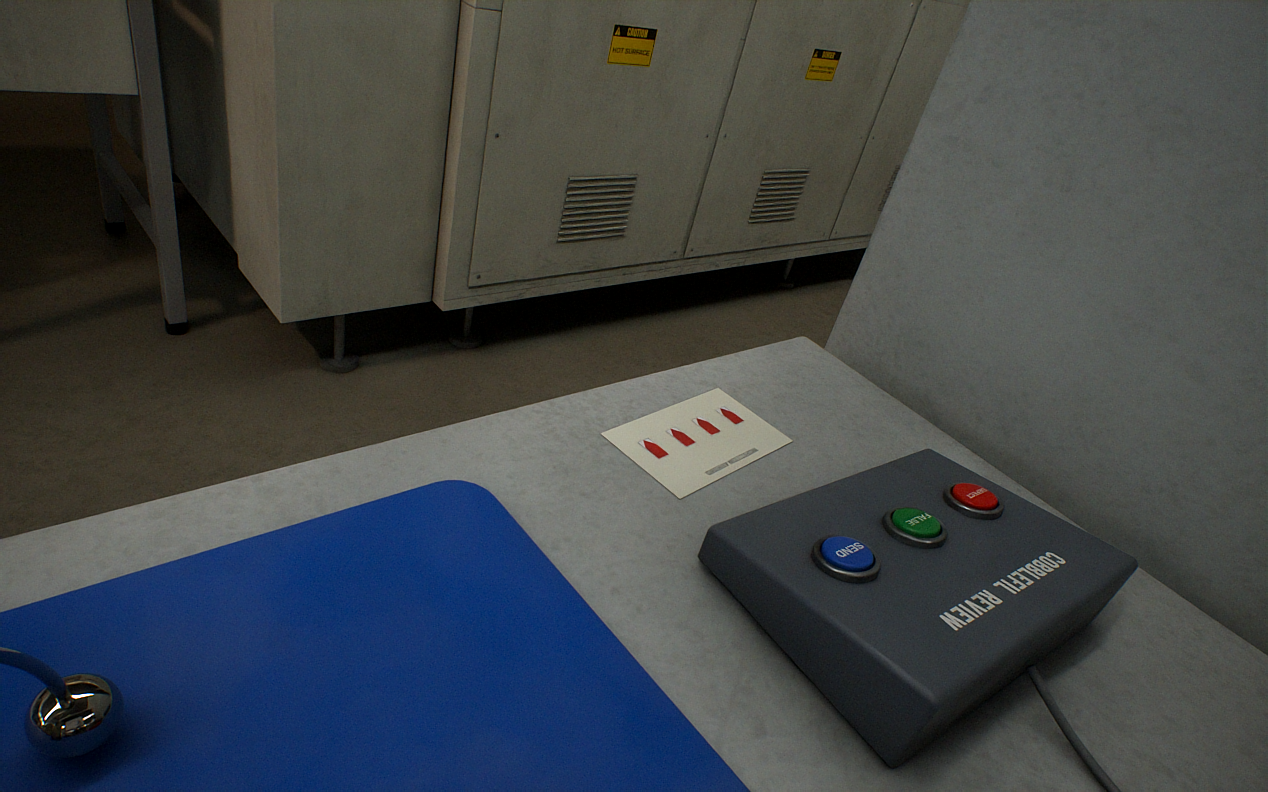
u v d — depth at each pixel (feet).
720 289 9.267
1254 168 1.384
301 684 0.877
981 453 1.898
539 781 0.852
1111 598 1.248
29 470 4.757
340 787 0.797
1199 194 1.452
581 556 1.148
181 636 0.889
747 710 0.998
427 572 1.048
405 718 0.874
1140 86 1.481
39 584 0.907
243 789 0.773
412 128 5.356
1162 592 1.411
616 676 0.986
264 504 1.085
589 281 7.094
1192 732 1.148
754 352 1.784
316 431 5.646
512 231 6.195
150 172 5.397
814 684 1.040
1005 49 1.643
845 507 1.239
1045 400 1.754
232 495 1.084
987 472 1.603
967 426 1.909
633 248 7.188
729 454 1.437
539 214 6.268
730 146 7.214
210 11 5.381
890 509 1.226
